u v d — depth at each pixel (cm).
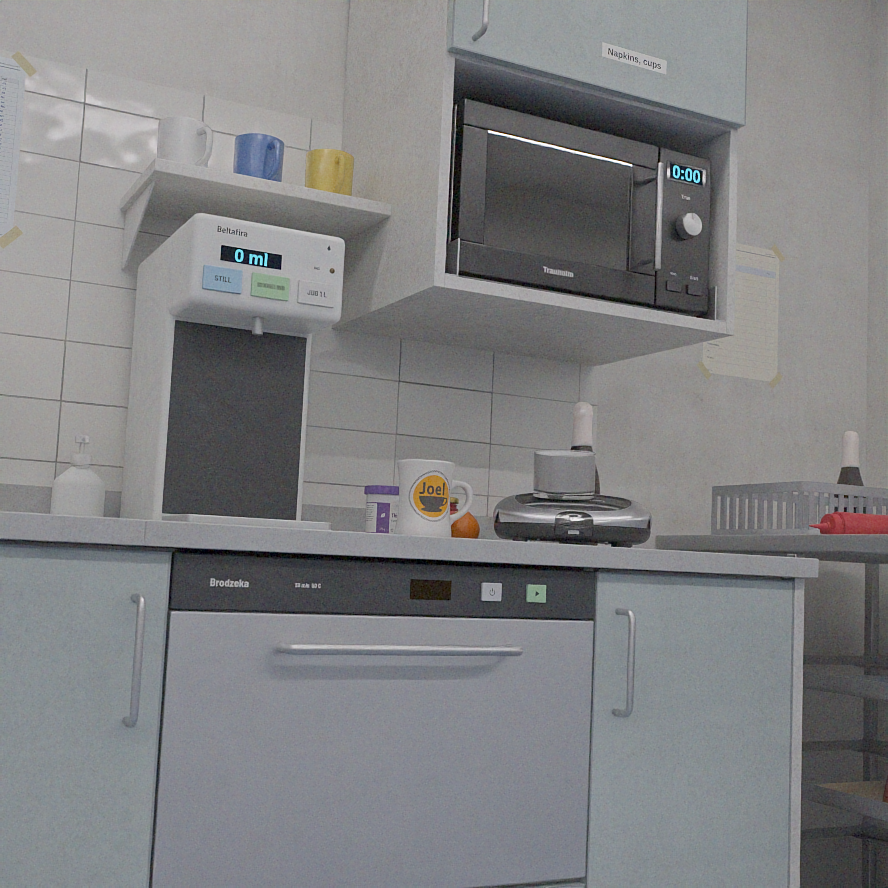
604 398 240.6
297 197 186.0
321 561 146.8
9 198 189.6
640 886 165.5
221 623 140.5
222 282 164.4
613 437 240.9
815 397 267.1
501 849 155.6
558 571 162.5
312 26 216.5
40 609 131.6
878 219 275.8
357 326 210.2
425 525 176.2
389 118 197.6
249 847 140.2
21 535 128.7
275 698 142.9
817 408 267.1
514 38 184.0
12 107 190.7
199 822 137.7
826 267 271.3
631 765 166.2
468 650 150.5
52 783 130.9
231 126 207.5
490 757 155.8
